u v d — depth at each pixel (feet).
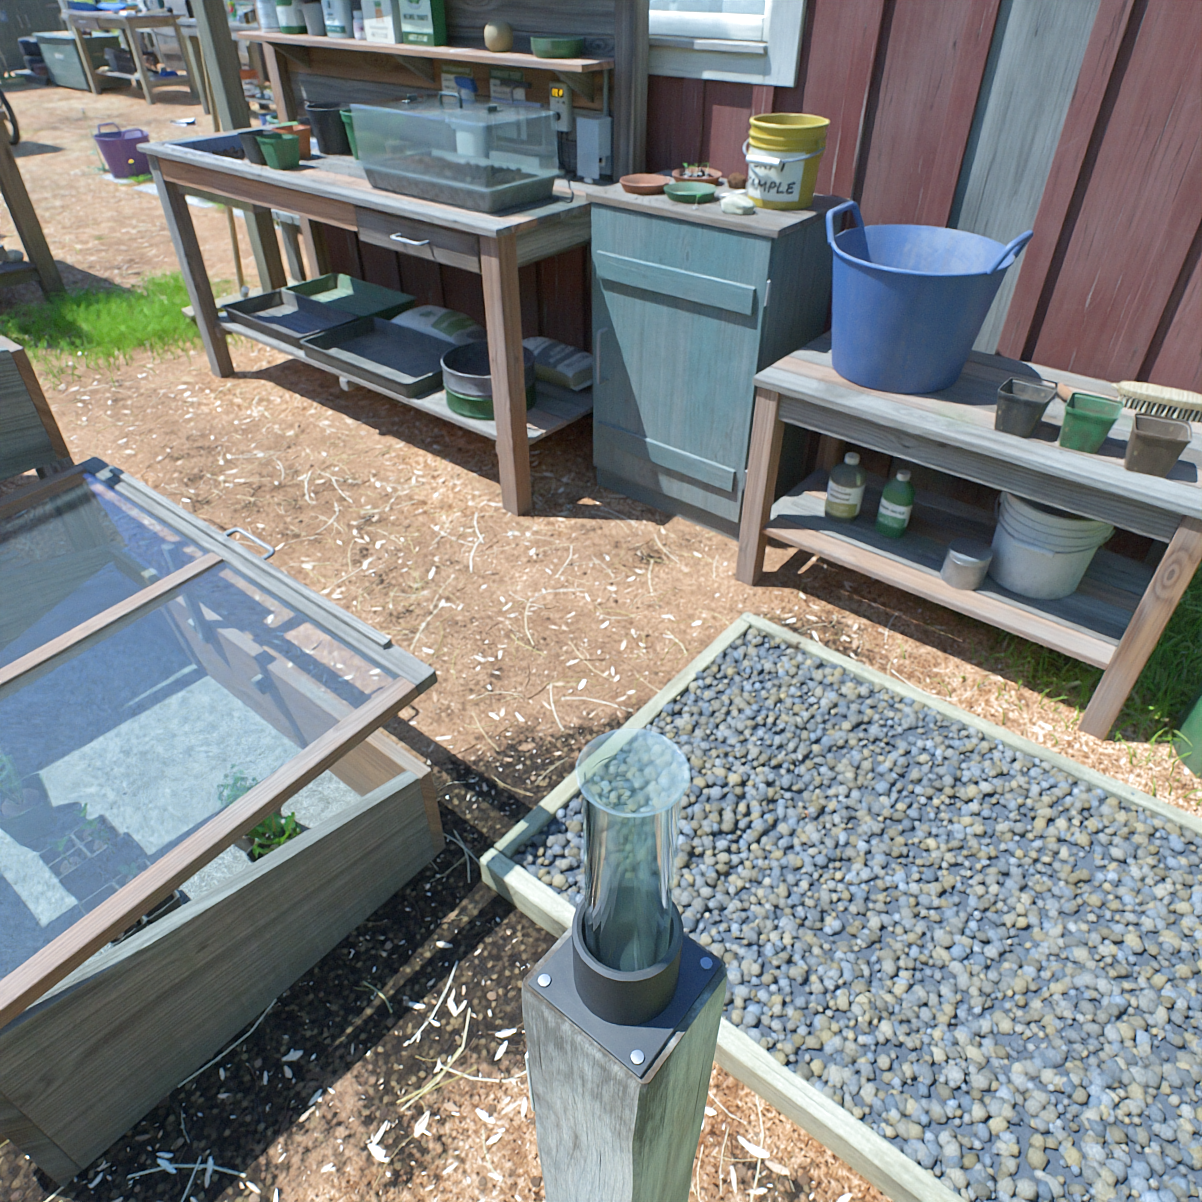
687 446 8.147
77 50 33.416
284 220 13.038
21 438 6.308
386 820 4.922
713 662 6.732
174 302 13.873
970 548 6.677
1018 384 5.955
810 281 7.377
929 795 5.772
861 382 6.495
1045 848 5.440
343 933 5.025
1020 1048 4.457
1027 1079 4.273
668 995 1.485
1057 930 4.995
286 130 9.280
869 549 7.183
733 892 5.242
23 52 36.501
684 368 7.718
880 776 5.970
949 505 7.756
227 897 4.135
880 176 7.082
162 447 9.989
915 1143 3.993
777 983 4.660
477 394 8.648
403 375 9.731
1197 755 5.999
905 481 7.041
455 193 7.433
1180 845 5.320
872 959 4.913
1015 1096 4.199
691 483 8.347
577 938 1.442
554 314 10.190
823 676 6.559
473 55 8.036
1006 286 6.879
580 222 7.837
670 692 6.400
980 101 6.375
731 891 5.243
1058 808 5.590
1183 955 4.750
